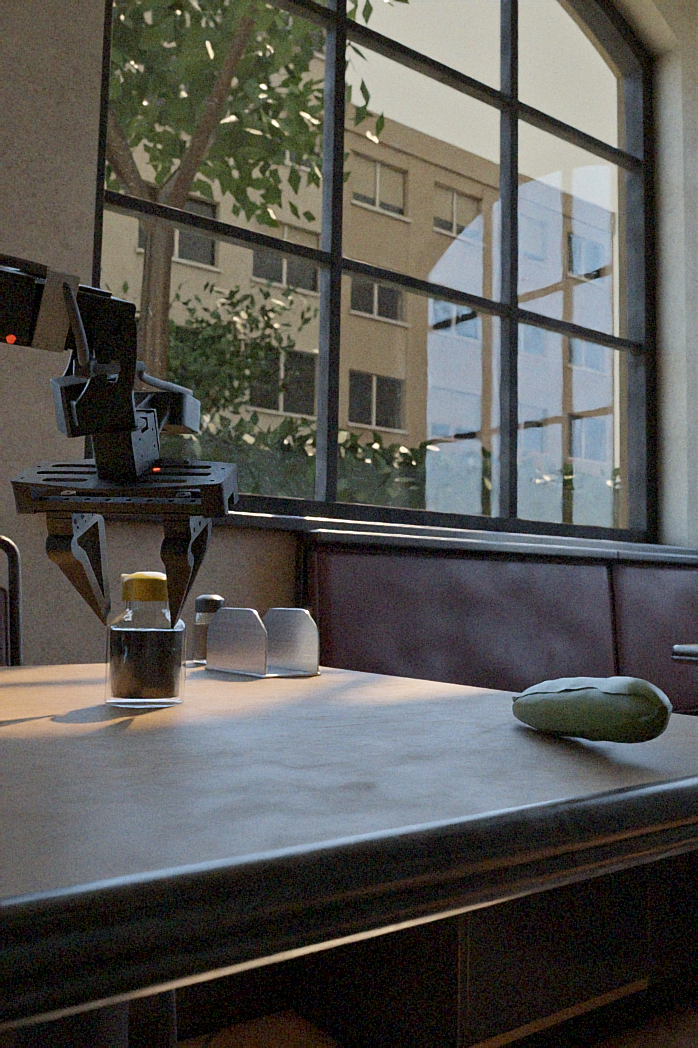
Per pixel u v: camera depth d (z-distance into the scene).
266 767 0.434
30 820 0.326
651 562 2.434
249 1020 1.692
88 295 0.550
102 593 0.657
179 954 0.262
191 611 1.686
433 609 1.938
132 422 0.597
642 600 2.371
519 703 0.573
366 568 1.848
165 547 0.606
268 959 0.281
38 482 0.608
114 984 0.249
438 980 1.422
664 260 2.759
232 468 0.619
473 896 0.330
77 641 1.555
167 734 0.527
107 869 0.271
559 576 2.193
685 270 2.702
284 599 1.808
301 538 1.810
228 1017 1.667
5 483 1.496
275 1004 1.727
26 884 0.255
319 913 0.293
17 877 0.261
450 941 1.406
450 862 0.324
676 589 2.468
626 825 0.384
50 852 0.287
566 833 0.362
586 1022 1.611
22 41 1.547
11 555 1.340
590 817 0.374
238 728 0.556
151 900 0.260
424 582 1.931
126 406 0.578
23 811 0.339
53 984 0.240
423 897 0.317
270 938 0.279
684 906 1.737
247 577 1.760
